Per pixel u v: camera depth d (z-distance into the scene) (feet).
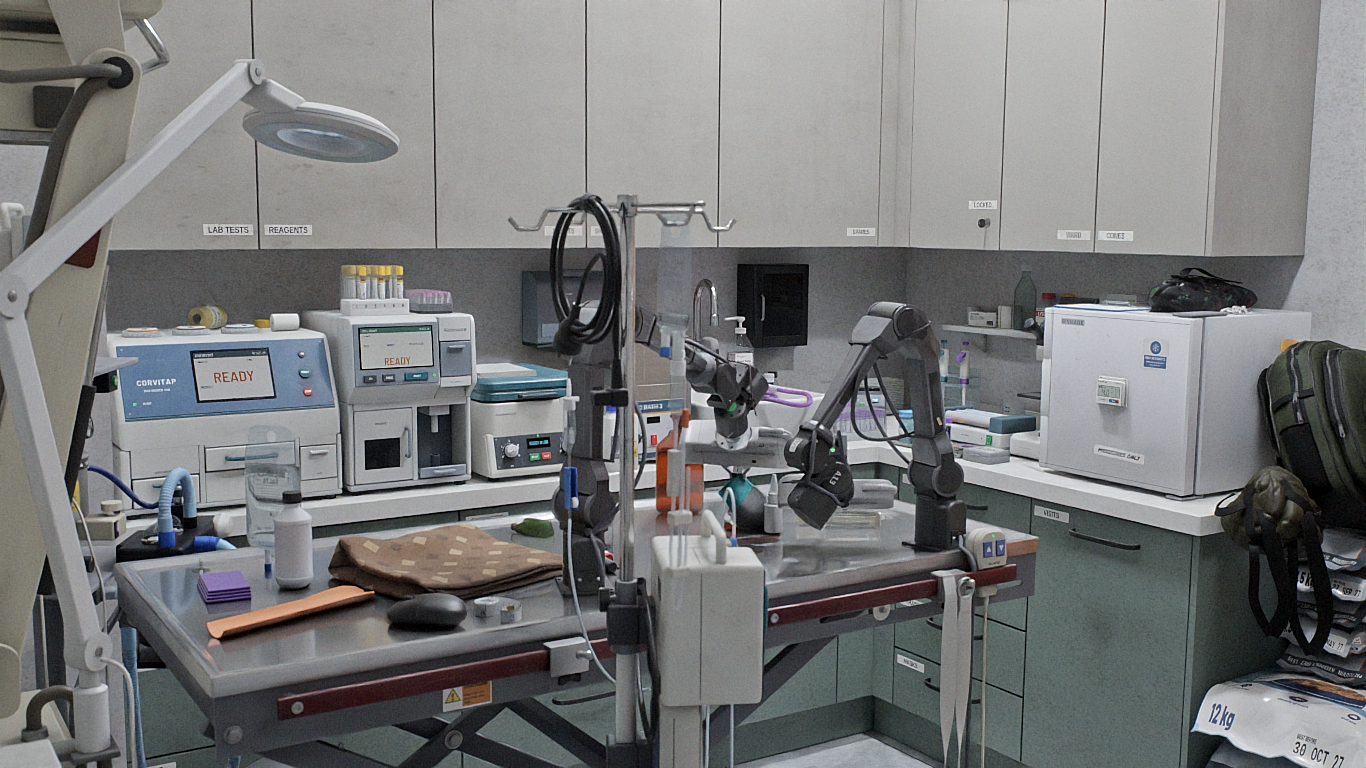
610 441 11.122
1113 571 10.445
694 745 5.396
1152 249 10.910
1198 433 10.202
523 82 11.163
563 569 6.704
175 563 7.081
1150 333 10.301
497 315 12.546
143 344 9.398
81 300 5.654
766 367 14.295
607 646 6.095
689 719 5.373
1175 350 10.120
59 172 5.613
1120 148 11.115
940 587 7.154
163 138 5.717
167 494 7.358
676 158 12.043
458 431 10.681
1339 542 9.819
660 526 8.070
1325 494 9.597
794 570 7.073
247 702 5.357
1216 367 10.196
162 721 9.400
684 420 4.869
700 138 12.156
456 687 5.845
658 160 11.945
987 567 7.373
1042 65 11.761
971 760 12.195
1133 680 10.348
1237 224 10.585
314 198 10.334
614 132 11.675
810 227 12.940
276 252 11.380
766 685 7.000
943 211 12.905
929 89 12.963
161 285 10.912
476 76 10.934
